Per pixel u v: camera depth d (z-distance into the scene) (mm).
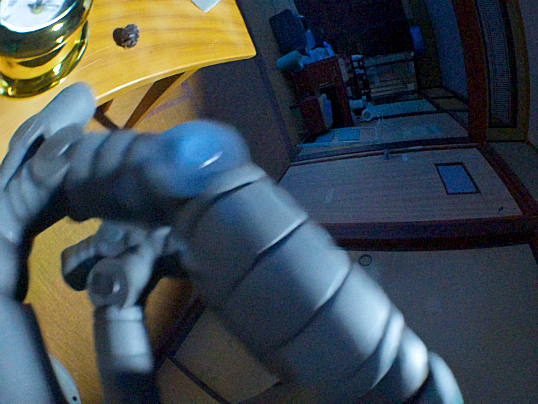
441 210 778
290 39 1776
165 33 182
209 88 1108
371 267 802
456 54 1557
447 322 449
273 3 1885
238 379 616
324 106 1847
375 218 964
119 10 124
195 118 1027
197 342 814
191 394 565
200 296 1009
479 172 789
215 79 1147
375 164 1369
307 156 1937
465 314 421
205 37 238
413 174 1089
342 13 2336
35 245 364
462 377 280
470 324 384
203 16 231
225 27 273
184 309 912
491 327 316
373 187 1170
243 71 1388
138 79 164
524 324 210
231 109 1277
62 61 83
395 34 2143
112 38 128
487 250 515
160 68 185
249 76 1451
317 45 2729
